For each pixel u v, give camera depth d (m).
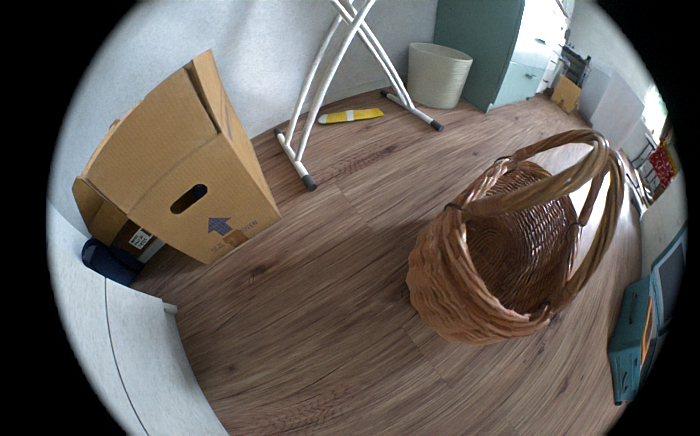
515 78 0.562
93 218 0.118
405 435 0.231
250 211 0.384
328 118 0.651
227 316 0.353
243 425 0.218
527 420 0.187
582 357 0.230
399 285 0.393
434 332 0.343
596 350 0.218
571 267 0.181
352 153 0.574
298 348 0.331
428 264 0.265
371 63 0.669
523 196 0.135
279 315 0.363
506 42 0.394
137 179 0.153
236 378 0.283
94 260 0.181
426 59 0.531
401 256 0.422
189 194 0.446
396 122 0.652
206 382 0.261
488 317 0.161
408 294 0.383
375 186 0.512
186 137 0.185
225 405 0.238
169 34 0.141
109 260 0.241
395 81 0.523
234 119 0.405
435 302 0.237
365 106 0.712
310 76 0.431
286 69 0.516
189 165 0.218
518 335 0.151
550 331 0.303
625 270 0.315
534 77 0.559
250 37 0.342
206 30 0.226
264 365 0.307
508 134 0.652
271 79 0.515
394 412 0.263
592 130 0.099
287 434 0.224
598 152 0.076
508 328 0.153
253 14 0.276
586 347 0.241
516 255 0.394
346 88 0.720
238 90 0.472
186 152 0.201
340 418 0.257
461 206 0.239
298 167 0.522
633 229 0.402
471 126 0.658
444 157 0.565
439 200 0.489
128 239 0.243
